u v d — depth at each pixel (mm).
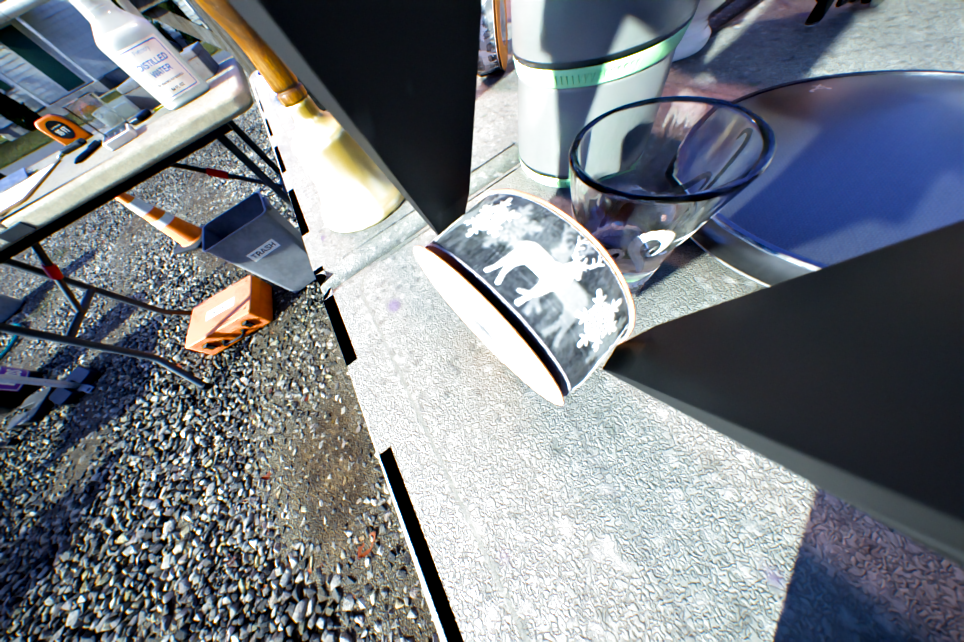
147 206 1632
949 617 57
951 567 60
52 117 724
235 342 1228
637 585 70
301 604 677
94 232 2579
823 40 160
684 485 78
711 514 73
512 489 88
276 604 691
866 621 59
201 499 893
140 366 1361
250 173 2327
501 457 94
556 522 81
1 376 1171
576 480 85
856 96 102
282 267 1161
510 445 95
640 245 77
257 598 711
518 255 53
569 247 54
